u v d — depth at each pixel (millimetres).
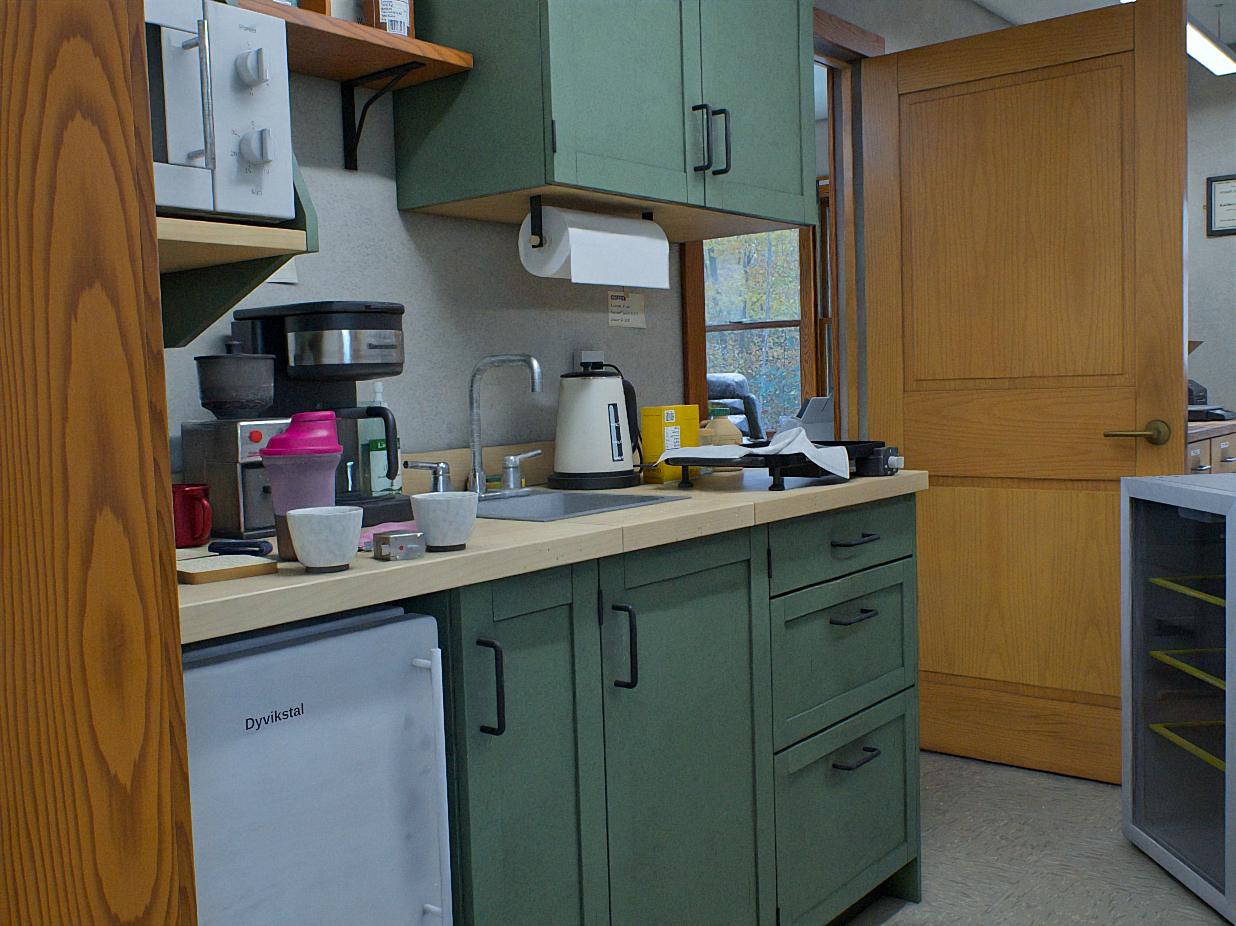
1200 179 4854
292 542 1319
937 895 2529
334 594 1276
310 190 1984
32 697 751
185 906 843
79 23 767
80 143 769
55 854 764
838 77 3581
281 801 1269
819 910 2163
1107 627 3135
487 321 2309
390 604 1532
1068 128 3104
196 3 1366
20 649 745
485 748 1492
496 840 1510
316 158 1992
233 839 1225
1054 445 3185
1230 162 4780
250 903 1242
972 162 3272
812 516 2117
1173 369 2984
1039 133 3152
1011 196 3211
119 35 788
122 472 795
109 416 787
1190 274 4904
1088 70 3067
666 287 2209
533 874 1574
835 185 3611
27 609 748
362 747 1353
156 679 817
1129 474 3069
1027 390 3220
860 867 2296
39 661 754
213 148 1337
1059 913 2425
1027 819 2940
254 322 1791
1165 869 2620
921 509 3442
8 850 741
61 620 765
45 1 749
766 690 2007
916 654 2462
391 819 1388
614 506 2085
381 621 1409
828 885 2199
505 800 1530
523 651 1551
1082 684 3188
